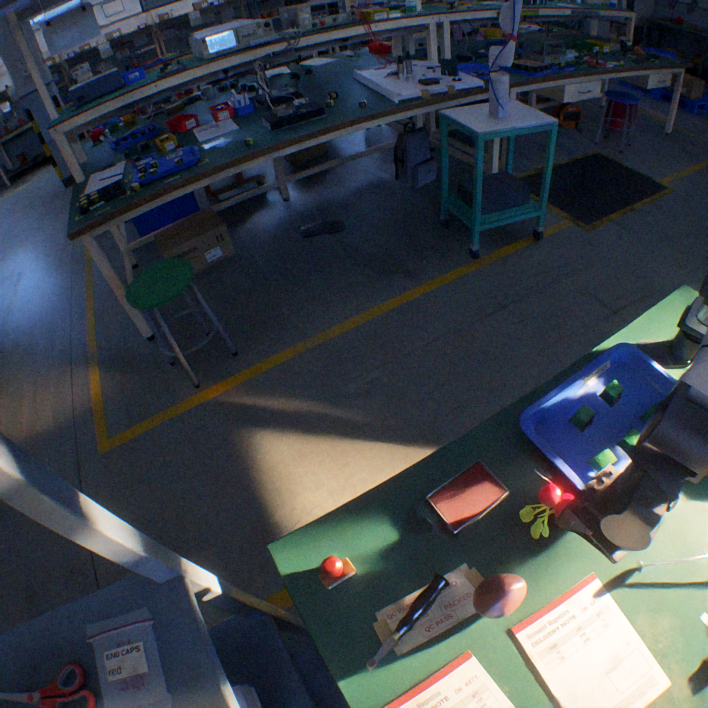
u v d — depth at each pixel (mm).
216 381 1882
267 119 1839
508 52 1532
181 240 2281
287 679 701
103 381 1980
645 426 400
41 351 2219
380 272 2227
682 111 3689
